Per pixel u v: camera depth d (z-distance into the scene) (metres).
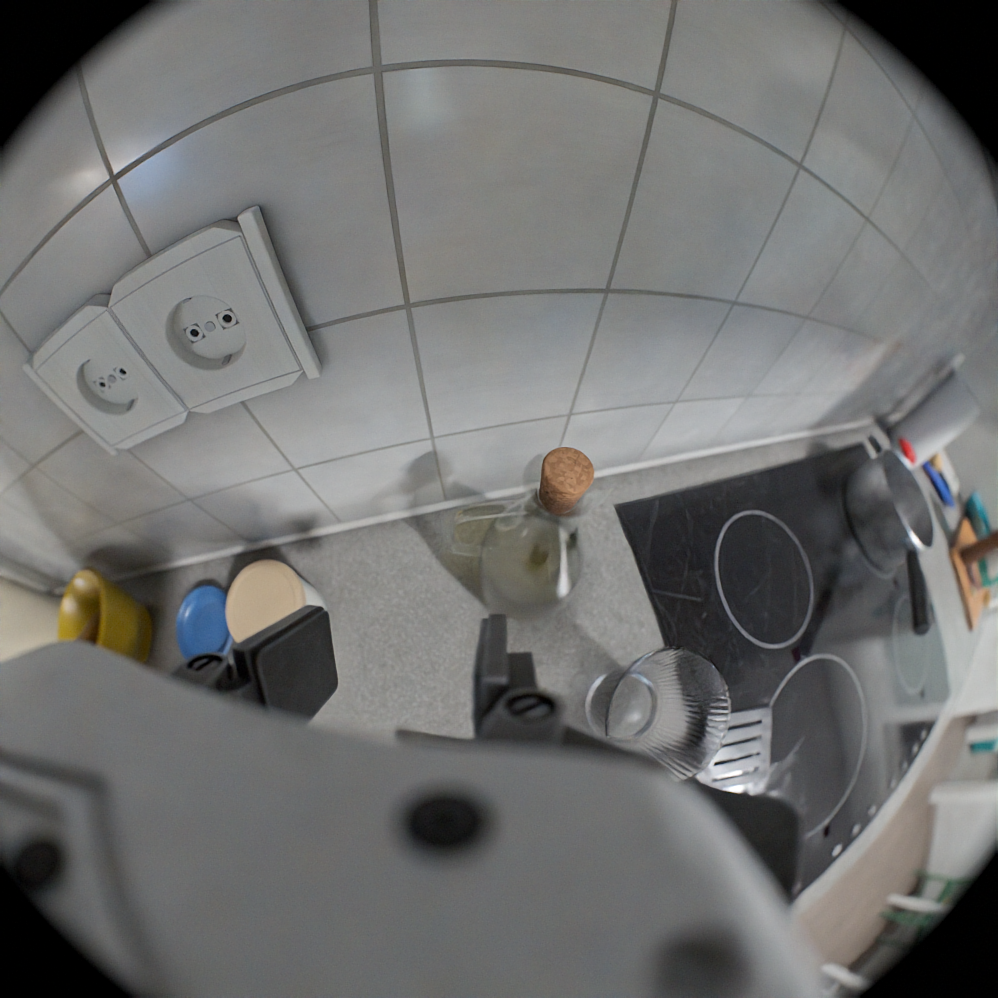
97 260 0.050
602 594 0.280
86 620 0.186
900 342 0.203
